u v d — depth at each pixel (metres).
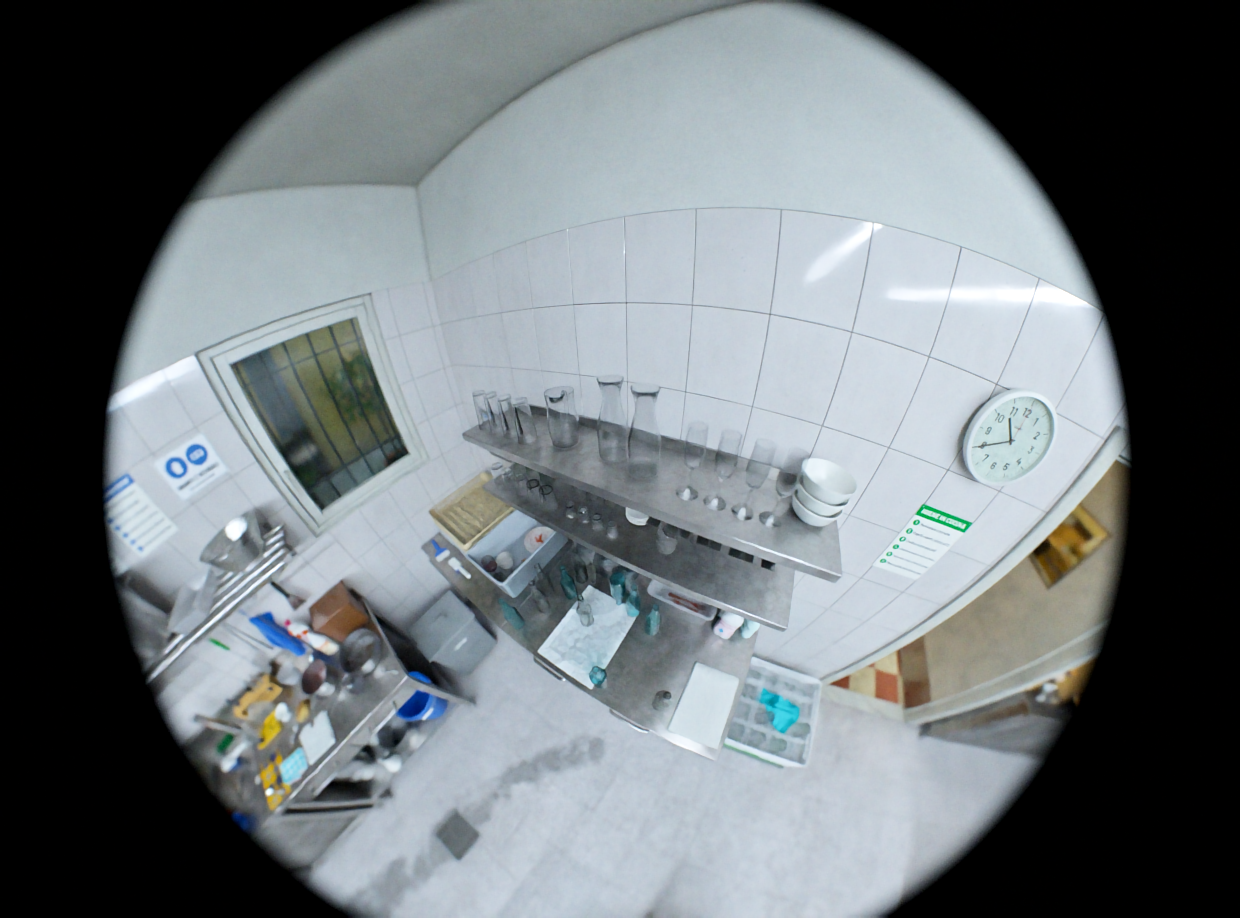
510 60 0.235
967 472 0.384
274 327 0.535
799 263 0.421
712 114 0.291
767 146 0.294
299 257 0.494
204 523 0.404
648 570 0.845
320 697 0.626
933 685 0.862
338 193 0.483
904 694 1.058
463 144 0.534
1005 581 0.652
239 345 0.435
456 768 1.002
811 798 0.775
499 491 1.187
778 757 0.807
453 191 0.684
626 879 0.573
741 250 0.469
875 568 0.674
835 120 0.194
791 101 0.206
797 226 0.375
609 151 0.434
